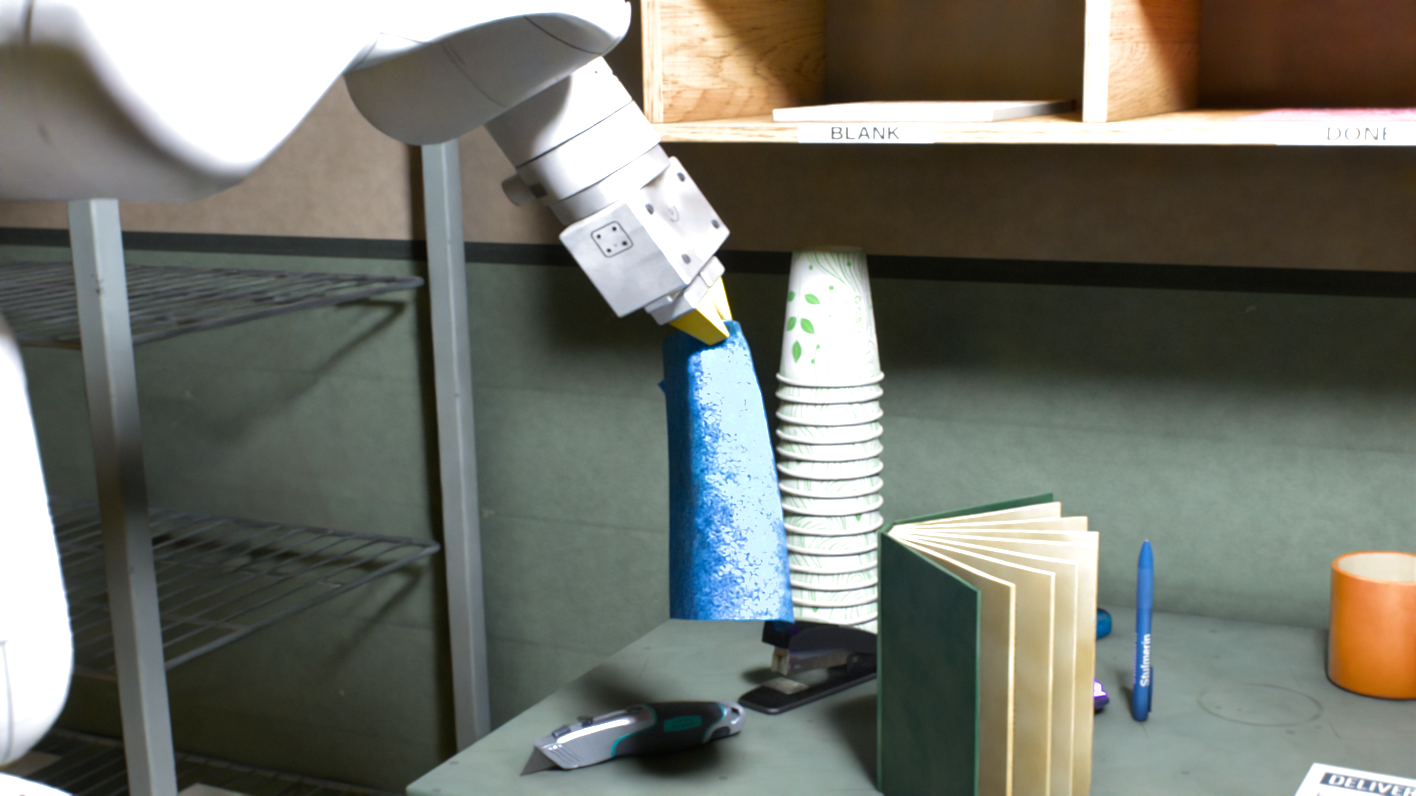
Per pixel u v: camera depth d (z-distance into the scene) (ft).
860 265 4.218
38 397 6.162
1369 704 3.906
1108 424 4.551
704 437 3.194
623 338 5.108
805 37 4.498
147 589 4.107
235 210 5.610
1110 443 4.560
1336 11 4.103
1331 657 4.021
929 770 3.238
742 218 4.864
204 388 5.829
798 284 4.227
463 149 5.198
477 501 5.369
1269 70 4.194
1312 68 4.152
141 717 4.142
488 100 2.749
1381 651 3.900
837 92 4.666
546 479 5.330
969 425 4.714
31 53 1.542
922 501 4.821
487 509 5.448
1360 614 3.911
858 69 4.627
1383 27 4.067
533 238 5.163
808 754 3.679
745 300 4.915
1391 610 3.869
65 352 6.060
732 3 4.090
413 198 5.311
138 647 4.100
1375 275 4.194
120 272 3.949
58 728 6.491
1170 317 4.423
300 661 5.914
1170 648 4.297
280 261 5.578
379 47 2.340
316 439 5.675
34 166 1.615
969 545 3.281
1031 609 3.132
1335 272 4.231
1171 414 4.476
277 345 5.658
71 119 1.554
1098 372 4.532
